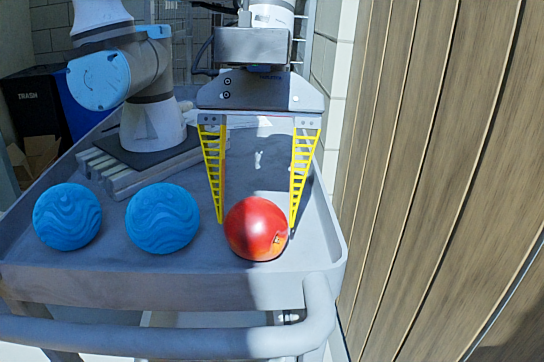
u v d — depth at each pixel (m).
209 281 0.298
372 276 0.831
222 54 0.252
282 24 0.317
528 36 0.310
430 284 0.549
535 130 0.315
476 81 0.415
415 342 0.581
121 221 0.402
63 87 1.732
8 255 0.297
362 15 0.893
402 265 0.656
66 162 0.461
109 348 0.209
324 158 1.209
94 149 0.495
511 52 0.348
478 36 0.400
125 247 0.361
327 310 0.275
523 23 0.314
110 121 0.639
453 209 0.480
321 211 0.462
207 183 0.518
